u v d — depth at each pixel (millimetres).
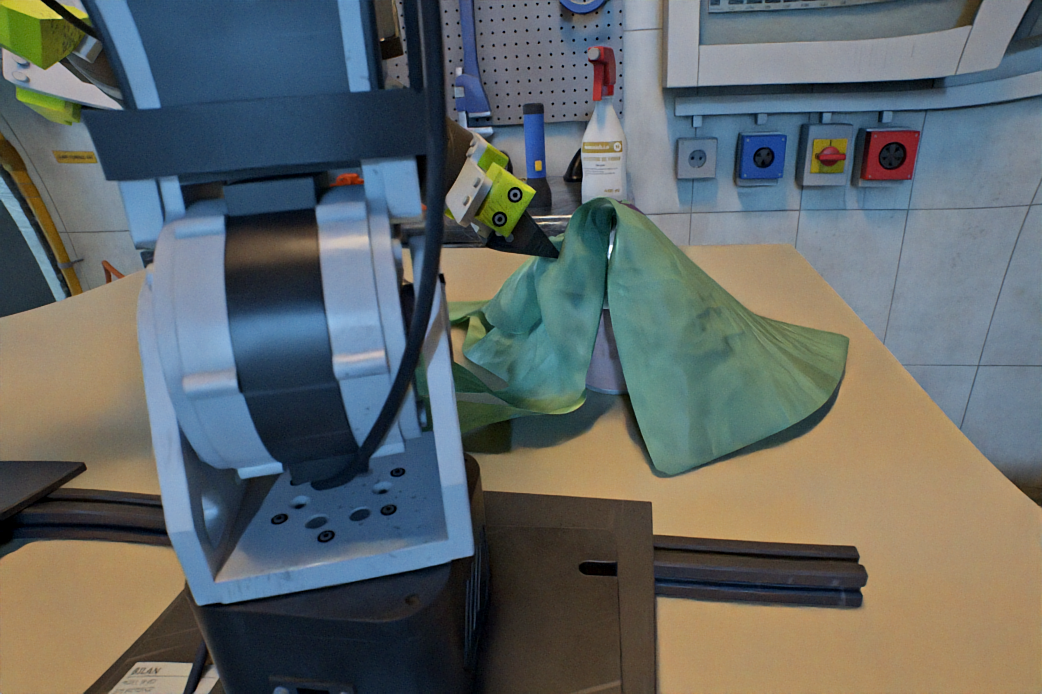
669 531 310
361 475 198
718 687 226
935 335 1447
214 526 169
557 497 299
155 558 308
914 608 254
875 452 363
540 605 226
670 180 1383
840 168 1262
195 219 140
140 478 377
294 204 148
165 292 134
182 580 292
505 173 304
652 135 1349
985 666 232
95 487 370
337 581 164
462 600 185
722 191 1378
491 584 232
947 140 1270
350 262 142
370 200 155
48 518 321
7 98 1516
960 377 1481
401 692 164
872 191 1333
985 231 1334
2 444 429
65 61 365
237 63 139
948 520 303
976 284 1384
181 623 224
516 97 1328
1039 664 236
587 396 449
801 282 671
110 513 313
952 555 281
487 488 351
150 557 309
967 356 1457
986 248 1348
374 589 163
